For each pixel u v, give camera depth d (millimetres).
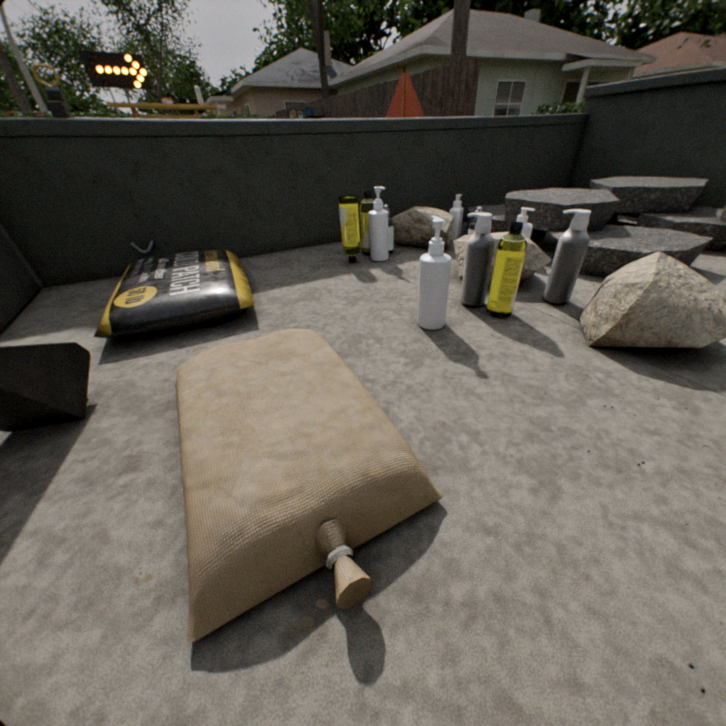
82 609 330
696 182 1262
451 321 795
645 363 634
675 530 375
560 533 374
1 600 340
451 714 263
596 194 1148
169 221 1105
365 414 415
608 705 266
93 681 287
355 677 281
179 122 996
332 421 396
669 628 305
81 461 479
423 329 767
